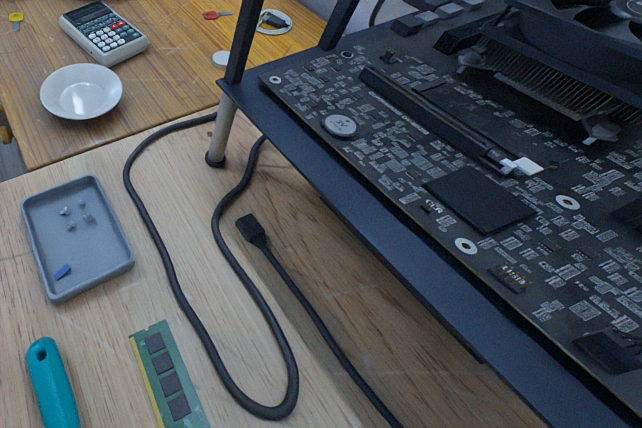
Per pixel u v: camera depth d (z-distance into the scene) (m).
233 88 0.349
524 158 0.279
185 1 0.733
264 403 0.302
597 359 0.215
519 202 0.265
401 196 0.271
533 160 0.286
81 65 0.584
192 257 0.367
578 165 0.288
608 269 0.244
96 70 0.581
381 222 0.268
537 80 0.303
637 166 0.287
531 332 0.231
